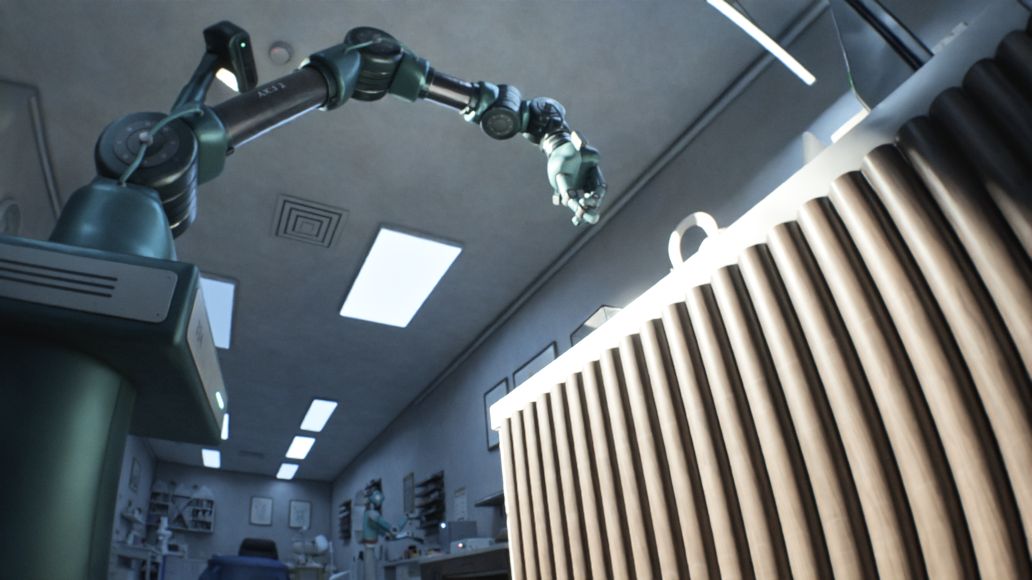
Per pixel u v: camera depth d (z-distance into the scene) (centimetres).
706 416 31.4
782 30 218.0
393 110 244.8
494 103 90.7
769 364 28.5
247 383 508.4
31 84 181.8
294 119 240.0
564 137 90.4
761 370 28.4
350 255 341.3
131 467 573.6
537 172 293.7
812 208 27.1
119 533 506.9
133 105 211.5
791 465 25.2
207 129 53.8
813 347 25.7
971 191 18.8
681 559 30.3
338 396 555.6
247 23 190.6
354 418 622.8
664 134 275.6
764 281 29.4
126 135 46.0
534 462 47.4
